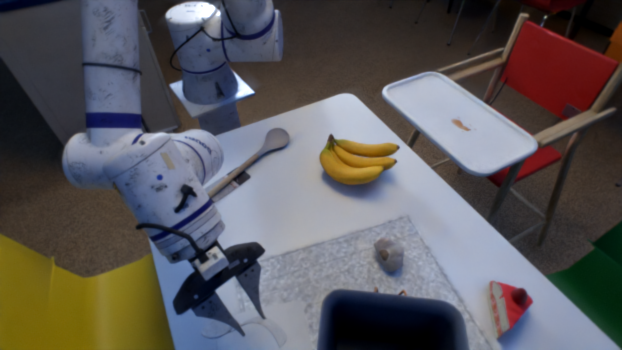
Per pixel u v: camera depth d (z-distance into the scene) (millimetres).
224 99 1277
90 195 1885
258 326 673
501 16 3192
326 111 1124
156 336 962
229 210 868
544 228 1503
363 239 799
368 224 830
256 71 2674
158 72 1836
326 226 829
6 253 805
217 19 1113
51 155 2104
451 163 1974
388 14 3280
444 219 834
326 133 1052
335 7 3415
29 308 801
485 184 1865
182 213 491
